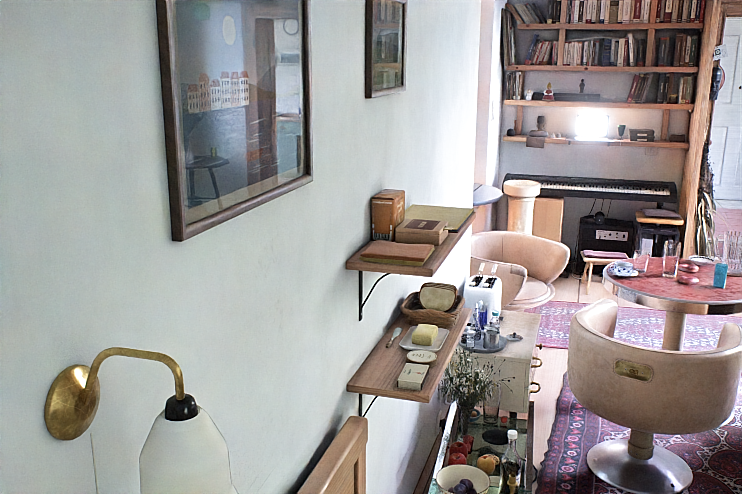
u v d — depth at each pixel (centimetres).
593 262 547.2
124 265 95.0
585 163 614.0
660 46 558.9
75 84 83.3
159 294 103.5
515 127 617.5
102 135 88.6
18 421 78.9
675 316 366.3
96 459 92.6
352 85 177.9
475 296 353.8
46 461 83.7
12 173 75.3
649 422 283.7
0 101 73.0
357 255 188.7
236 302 127.0
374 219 200.8
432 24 256.6
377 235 201.9
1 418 76.5
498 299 360.7
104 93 88.3
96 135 87.5
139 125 95.7
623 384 284.7
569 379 314.3
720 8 554.6
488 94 551.6
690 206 543.9
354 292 193.2
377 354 211.4
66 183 83.2
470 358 331.2
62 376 84.2
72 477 88.4
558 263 432.3
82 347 88.2
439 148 286.1
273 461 148.9
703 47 537.1
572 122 608.7
